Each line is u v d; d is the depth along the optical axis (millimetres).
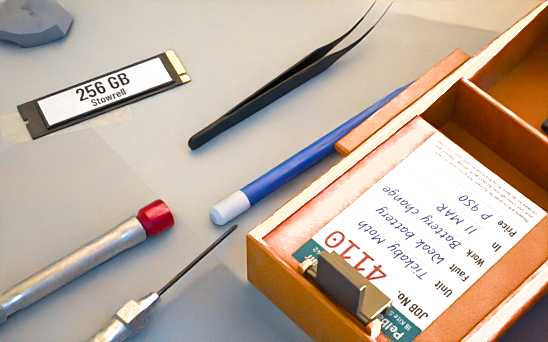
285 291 490
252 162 552
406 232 494
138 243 521
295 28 602
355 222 497
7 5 595
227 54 591
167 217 520
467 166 514
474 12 609
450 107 554
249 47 594
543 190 541
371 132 520
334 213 499
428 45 596
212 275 516
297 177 547
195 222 532
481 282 480
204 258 521
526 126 525
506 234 494
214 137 560
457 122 561
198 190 543
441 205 502
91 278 515
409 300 475
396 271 483
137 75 579
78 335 499
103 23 602
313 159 545
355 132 520
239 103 560
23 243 525
